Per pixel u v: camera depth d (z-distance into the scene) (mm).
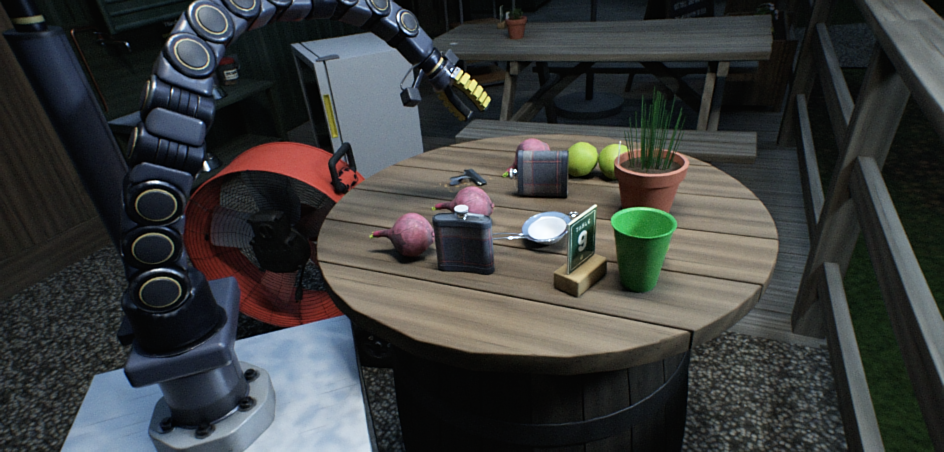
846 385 1446
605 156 1108
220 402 819
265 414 858
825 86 2384
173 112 668
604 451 960
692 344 752
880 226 1368
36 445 1883
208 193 1993
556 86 3174
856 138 1663
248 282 2186
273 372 971
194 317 751
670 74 2927
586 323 762
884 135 1637
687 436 1693
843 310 1660
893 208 1422
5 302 2599
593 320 767
